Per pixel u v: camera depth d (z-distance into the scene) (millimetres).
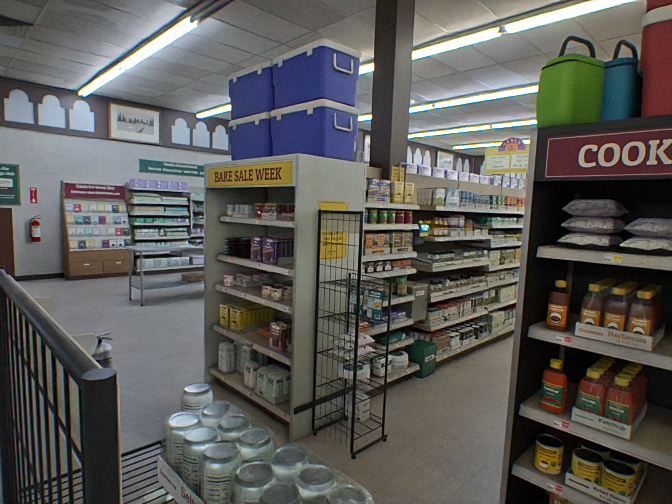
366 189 3356
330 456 2651
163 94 8254
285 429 2955
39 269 8050
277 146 3092
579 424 1580
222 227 3604
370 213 3431
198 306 6415
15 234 7731
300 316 2725
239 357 3584
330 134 2802
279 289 3050
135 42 5598
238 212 3399
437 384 3825
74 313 5752
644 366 1791
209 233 3524
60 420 405
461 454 2722
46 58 6333
